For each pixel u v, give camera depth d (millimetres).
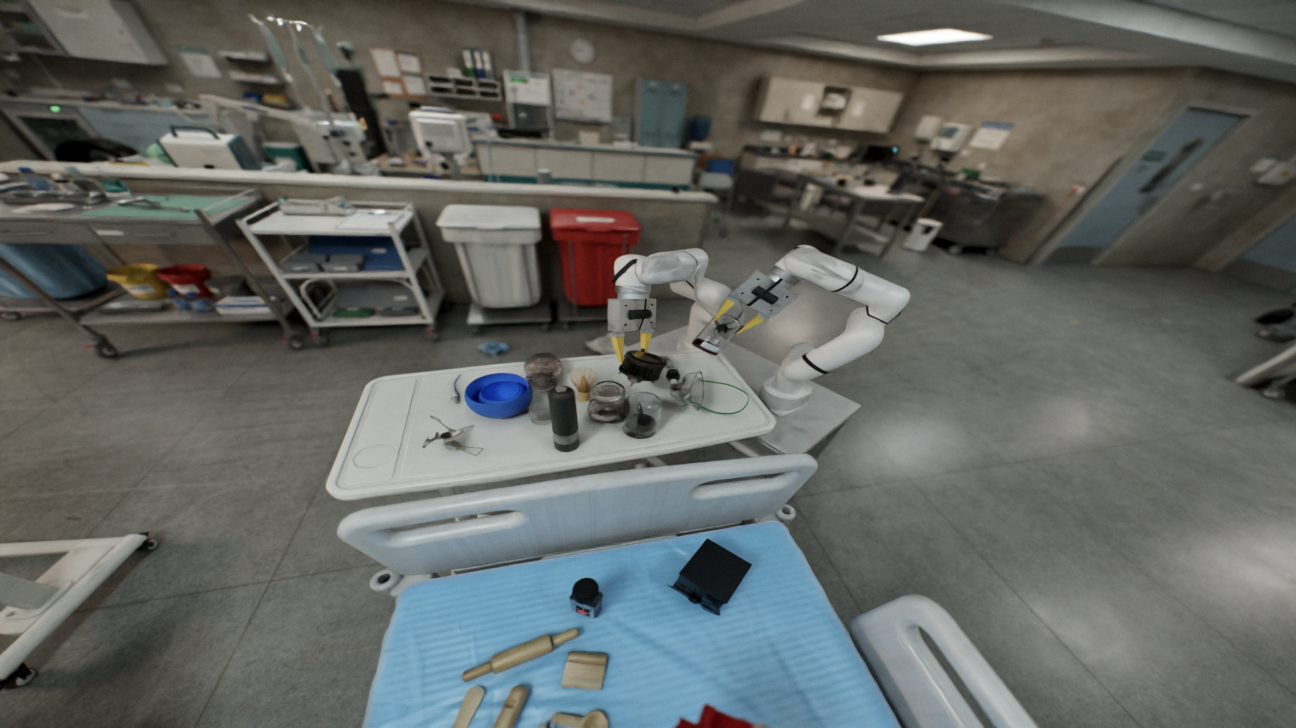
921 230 5040
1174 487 2037
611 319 890
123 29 4036
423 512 716
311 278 2188
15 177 1916
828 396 1322
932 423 2288
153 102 4570
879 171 6418
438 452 819
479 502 736
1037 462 2098
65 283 2240
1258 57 3068
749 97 5969
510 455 830
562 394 722
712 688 729
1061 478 2016
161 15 4207
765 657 778
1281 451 2371
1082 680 1275
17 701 1015
